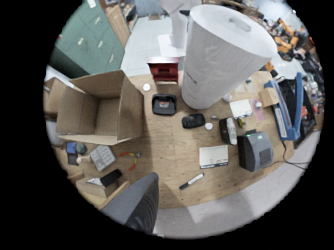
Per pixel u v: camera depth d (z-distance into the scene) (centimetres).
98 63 90.0
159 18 221.9
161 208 27.1
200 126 41.9
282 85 60.4
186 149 38.9
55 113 24.4
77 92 27.6
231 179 34.3
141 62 157.3
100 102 42.0
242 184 33.1
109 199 15.9
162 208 27.1
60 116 18.5
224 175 35.1
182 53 63.9
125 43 162.8
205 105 38.0
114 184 26.8
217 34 10.5
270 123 46.3
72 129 23.1
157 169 34.5
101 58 95.0
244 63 12.3
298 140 49.7
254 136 33.5
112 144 18.4
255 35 12.3
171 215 23.8
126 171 32.3
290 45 79.8
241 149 36.7
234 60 12.4
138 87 47.6
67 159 27.0
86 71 71.5
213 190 32.1
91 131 33.6
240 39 10.9
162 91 47.9
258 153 28.4
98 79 26.5
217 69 15.8
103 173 29.8
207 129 42.1
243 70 13.9
